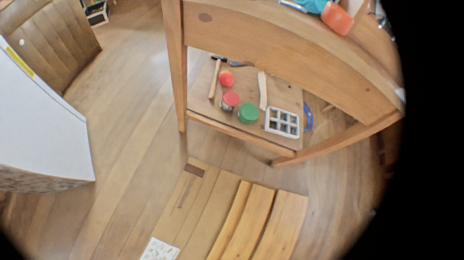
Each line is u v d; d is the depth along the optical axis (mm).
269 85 712
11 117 277
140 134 849
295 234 474
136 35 1374
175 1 219
